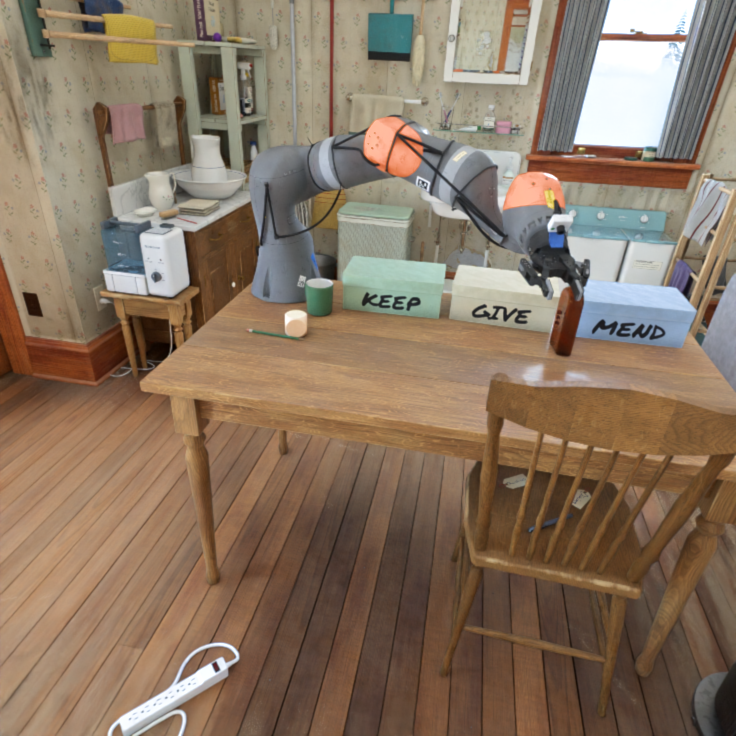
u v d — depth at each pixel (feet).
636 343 5.147
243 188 10.394
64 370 8.638
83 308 8.221
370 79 10.605
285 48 10.643
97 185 8.182
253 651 4.916
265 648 4.944
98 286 8.464
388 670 4.854
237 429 7.783
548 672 4.879
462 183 4.024
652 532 6.413
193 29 10.236
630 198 10.721
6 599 5.293
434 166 4.116
